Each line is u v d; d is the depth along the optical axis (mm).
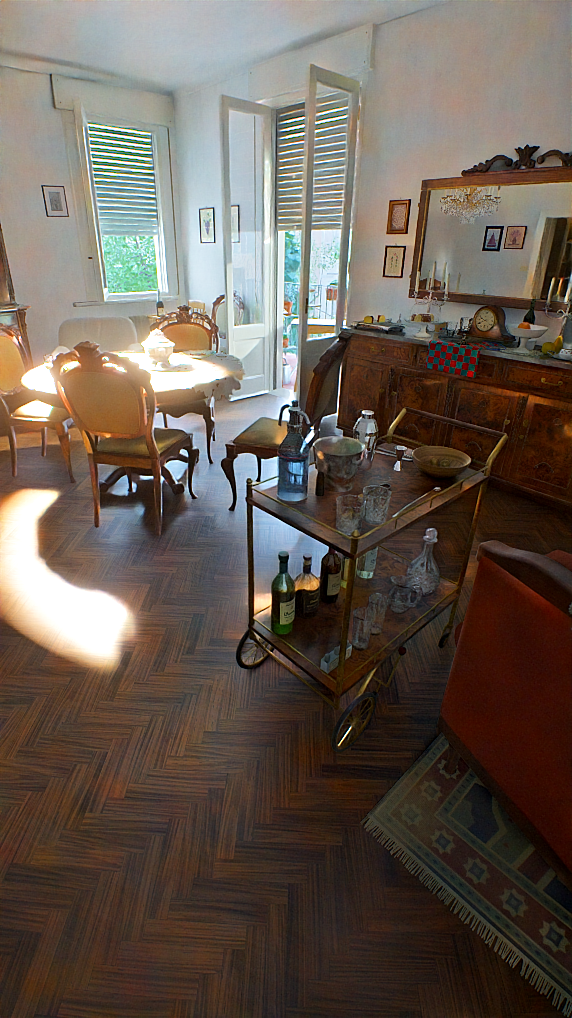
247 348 5053
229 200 4299
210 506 3068
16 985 1024
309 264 3876
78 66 4379
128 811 1385
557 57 2656
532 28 2692
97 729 1628
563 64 2648
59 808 1386
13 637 2009
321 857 1283
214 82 4612
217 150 4883
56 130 4516
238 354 5002
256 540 2717
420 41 3160
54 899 1180
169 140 5236
